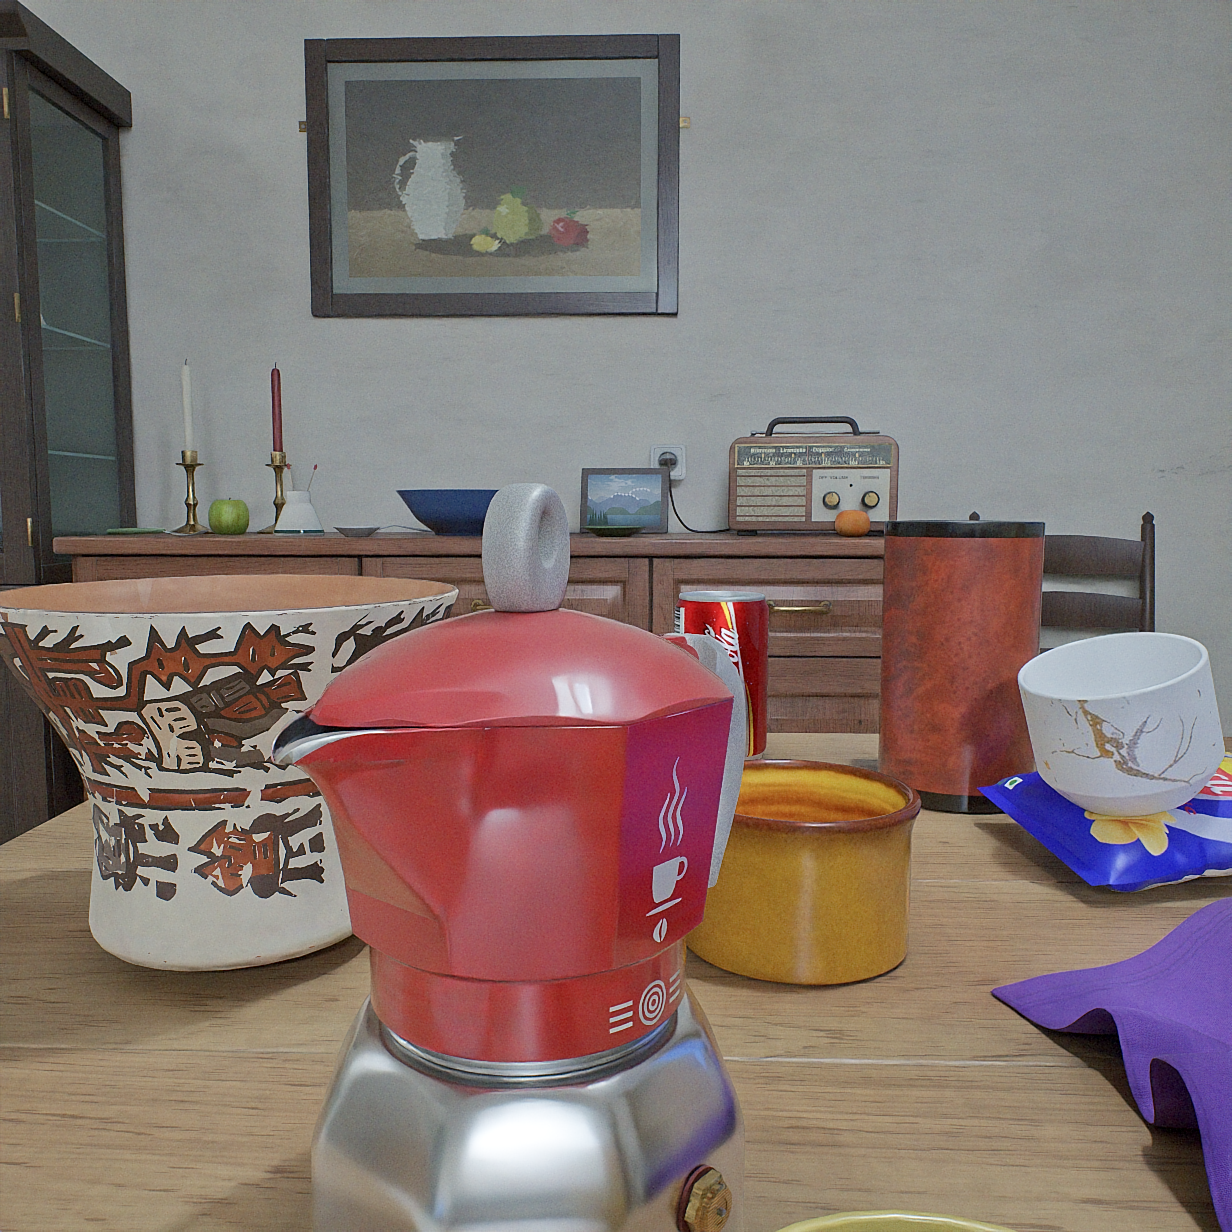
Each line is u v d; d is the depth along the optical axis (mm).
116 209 2201
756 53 2168
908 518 2255
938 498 2249
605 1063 228
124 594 471
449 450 2273
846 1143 296
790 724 1829
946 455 2239
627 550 1792
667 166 2174
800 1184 278
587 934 215
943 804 619
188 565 1834
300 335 2258
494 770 205
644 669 222
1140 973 396
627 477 2134
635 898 219
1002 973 405
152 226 2245
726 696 233
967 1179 280
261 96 2210
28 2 2206
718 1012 373
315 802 391
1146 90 2150
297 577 506
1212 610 2254
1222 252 2178
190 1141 296
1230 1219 254
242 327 2261
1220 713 2276
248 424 2282
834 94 2171
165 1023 364
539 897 212
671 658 233
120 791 375
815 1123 305
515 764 205
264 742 367
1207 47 2138
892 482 1921
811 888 388
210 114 2217
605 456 2263
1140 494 2234
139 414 2287
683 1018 249
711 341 2231
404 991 227
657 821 220
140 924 379
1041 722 501
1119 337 2202
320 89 2181
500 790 206
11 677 1938
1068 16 2140
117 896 385
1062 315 2201
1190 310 2192
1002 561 601
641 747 211
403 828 208
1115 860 477
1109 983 389
